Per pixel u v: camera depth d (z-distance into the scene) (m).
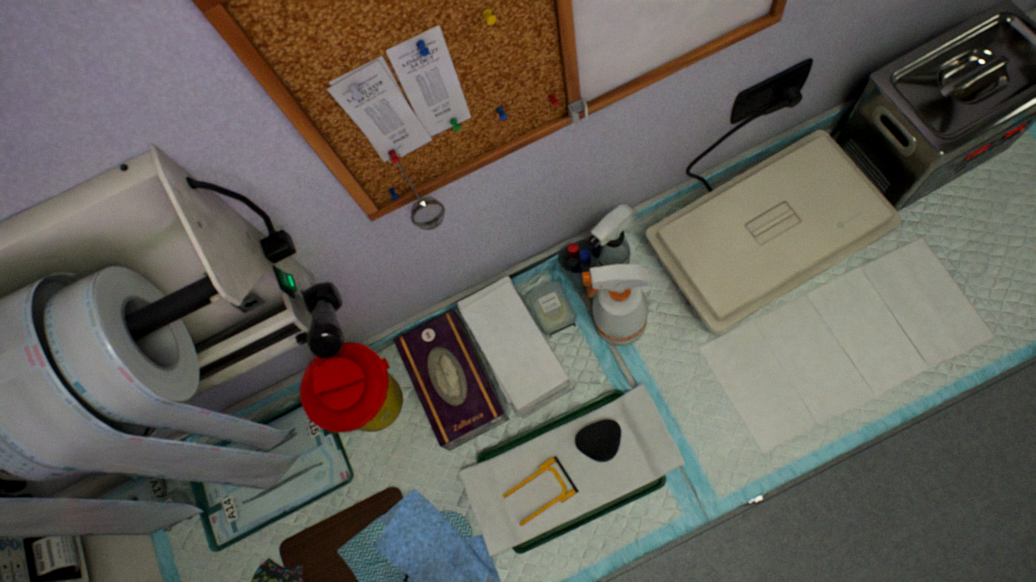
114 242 0.686
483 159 0.874
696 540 1.948
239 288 0.669
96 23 0.514
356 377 1.108
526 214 1.099
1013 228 1.215
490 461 1.198
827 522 1.919
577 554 1.136
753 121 1.172
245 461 0.844
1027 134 1.268
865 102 1.135
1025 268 1.190
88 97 0.566
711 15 0.837
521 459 1.195
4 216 0.635
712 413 1.180
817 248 1.131
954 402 1.976
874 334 1.185
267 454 0.872
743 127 1.175
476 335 1.160
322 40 0.607
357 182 0.799
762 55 0.992
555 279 1.294
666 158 1.147
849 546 1.892
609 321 1.126
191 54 0.573
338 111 0.693
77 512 0.832
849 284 1.219
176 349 0.703
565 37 0.739
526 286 1.285
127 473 0.711
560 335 1.261
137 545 1.241
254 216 0.797
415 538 1.165
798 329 1.205
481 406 1.166
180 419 0.689
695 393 1.195
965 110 1.055
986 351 1.154
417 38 0.654
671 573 1.929
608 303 1.098
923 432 1.961
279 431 0.848
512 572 1.140
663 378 1.211
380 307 1.158
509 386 1.124
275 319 0.835
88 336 0.597
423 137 0.788
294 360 1.190
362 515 1.199
